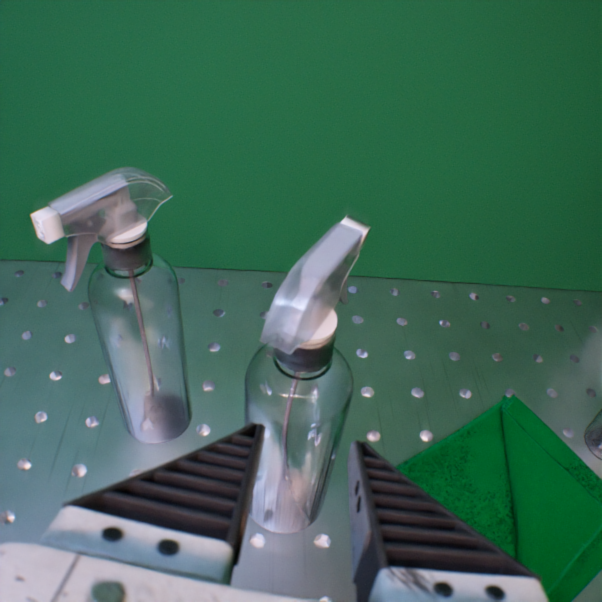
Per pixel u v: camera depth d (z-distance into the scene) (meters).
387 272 0.613
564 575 0.341
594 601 0.337
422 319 0.569
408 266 0.607
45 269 0.576
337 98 0.467
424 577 0.101
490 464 0.421
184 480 0.127
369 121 0.483
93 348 0.493
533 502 0.389
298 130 0.489
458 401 0.485
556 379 0.516
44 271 0.573
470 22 0.415
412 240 0.581
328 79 0.454
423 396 0.487
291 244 0.582
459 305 0.593
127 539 0.097
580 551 0.356
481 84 0.456
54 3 0.390
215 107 0.469
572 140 0.494
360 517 0.132
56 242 0.568
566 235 0.578
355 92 0.463
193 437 0.430
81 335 0.504
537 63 0.439
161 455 0.413
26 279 0.560
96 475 0.391
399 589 0.097
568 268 0.613
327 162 0.513
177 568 0.092
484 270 0.614
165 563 0.093
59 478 0.384
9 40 0.408
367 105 0.472
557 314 0.598
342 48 0.434
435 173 0.523
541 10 0.404
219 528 0.112
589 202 0.546
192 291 0.570
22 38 0.408
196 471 0.136
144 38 0.420
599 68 0.439
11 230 0.553
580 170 0.518
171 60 0.436
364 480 0.145
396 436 0.450
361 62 0.443
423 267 0.609
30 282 0.556
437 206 0.551
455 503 0.391
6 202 0.528
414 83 0.457
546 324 0.582
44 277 0.565
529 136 0.492
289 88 0.459
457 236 0.578
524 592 0.099
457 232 0.575
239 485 0.136
